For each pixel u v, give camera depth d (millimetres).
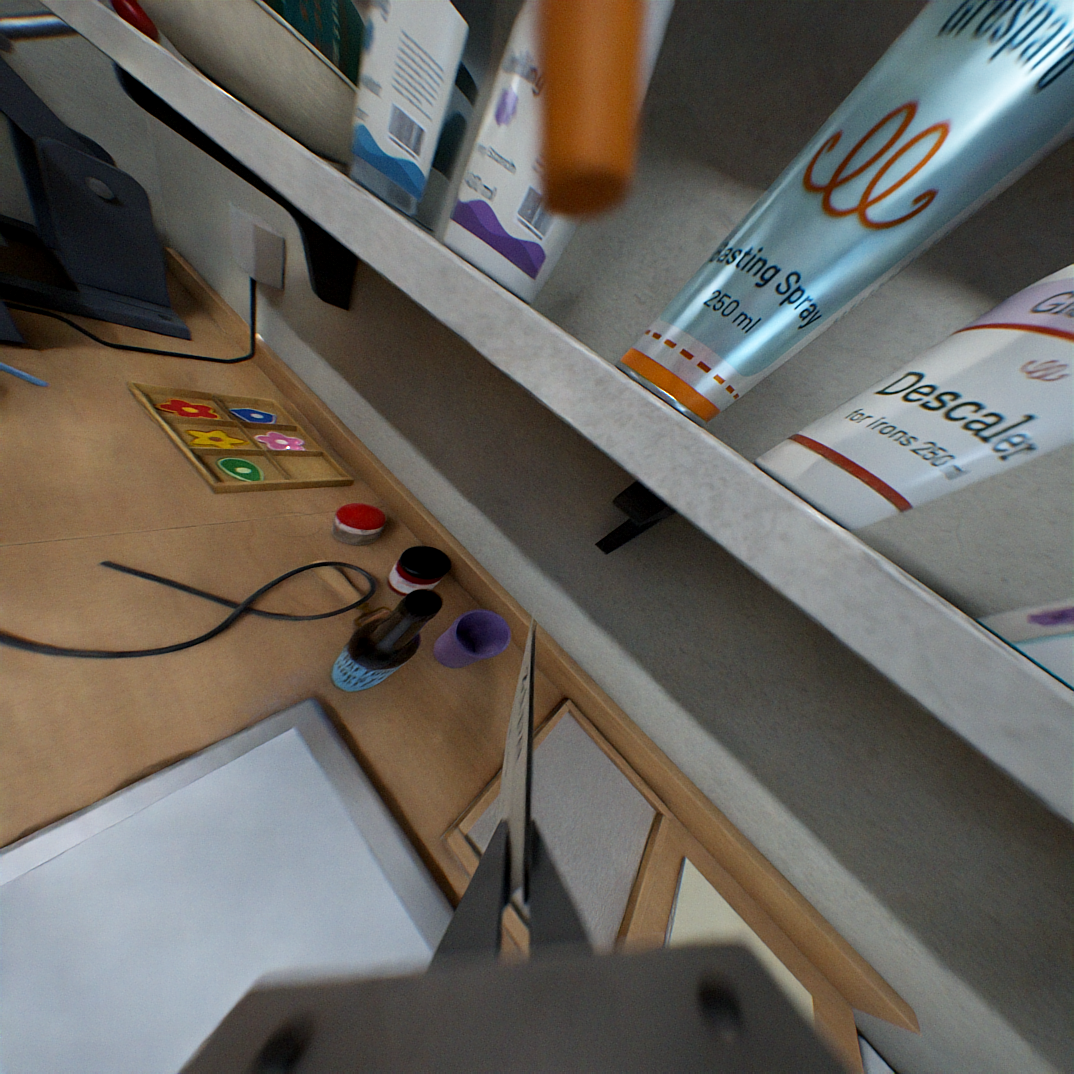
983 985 272
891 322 177
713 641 303
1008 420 89
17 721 205
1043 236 144
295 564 376
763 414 223
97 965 156
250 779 225
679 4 181
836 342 192
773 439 225
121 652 247
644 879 313
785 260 107
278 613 328
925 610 63
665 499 85
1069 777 60
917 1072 341
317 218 123
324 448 553
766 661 281
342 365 494
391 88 166
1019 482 171
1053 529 170
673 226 216
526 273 177
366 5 281
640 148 211
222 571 330
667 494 84
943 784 238
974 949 266
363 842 231
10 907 156
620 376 81
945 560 197
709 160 195
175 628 278
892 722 243
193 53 208
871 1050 324
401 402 444
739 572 268
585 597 375
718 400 145
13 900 157
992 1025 279
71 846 175
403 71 161
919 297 169
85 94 529
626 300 246
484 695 378
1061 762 60
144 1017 153
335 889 209
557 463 333
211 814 206
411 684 345
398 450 488
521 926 246
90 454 347
